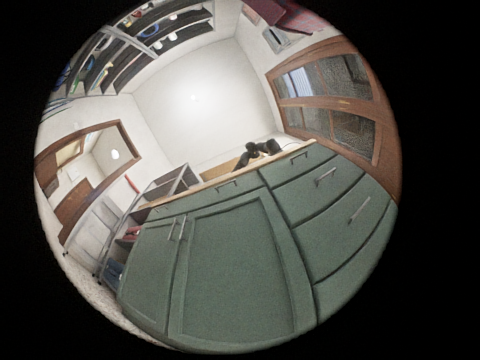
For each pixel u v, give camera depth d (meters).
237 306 0.129
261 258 0.230
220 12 0.455
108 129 2.306
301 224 0.247
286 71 1.022
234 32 1.135
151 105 2.162
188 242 0.369
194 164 2.955
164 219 0.561
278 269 0.180
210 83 1.999
